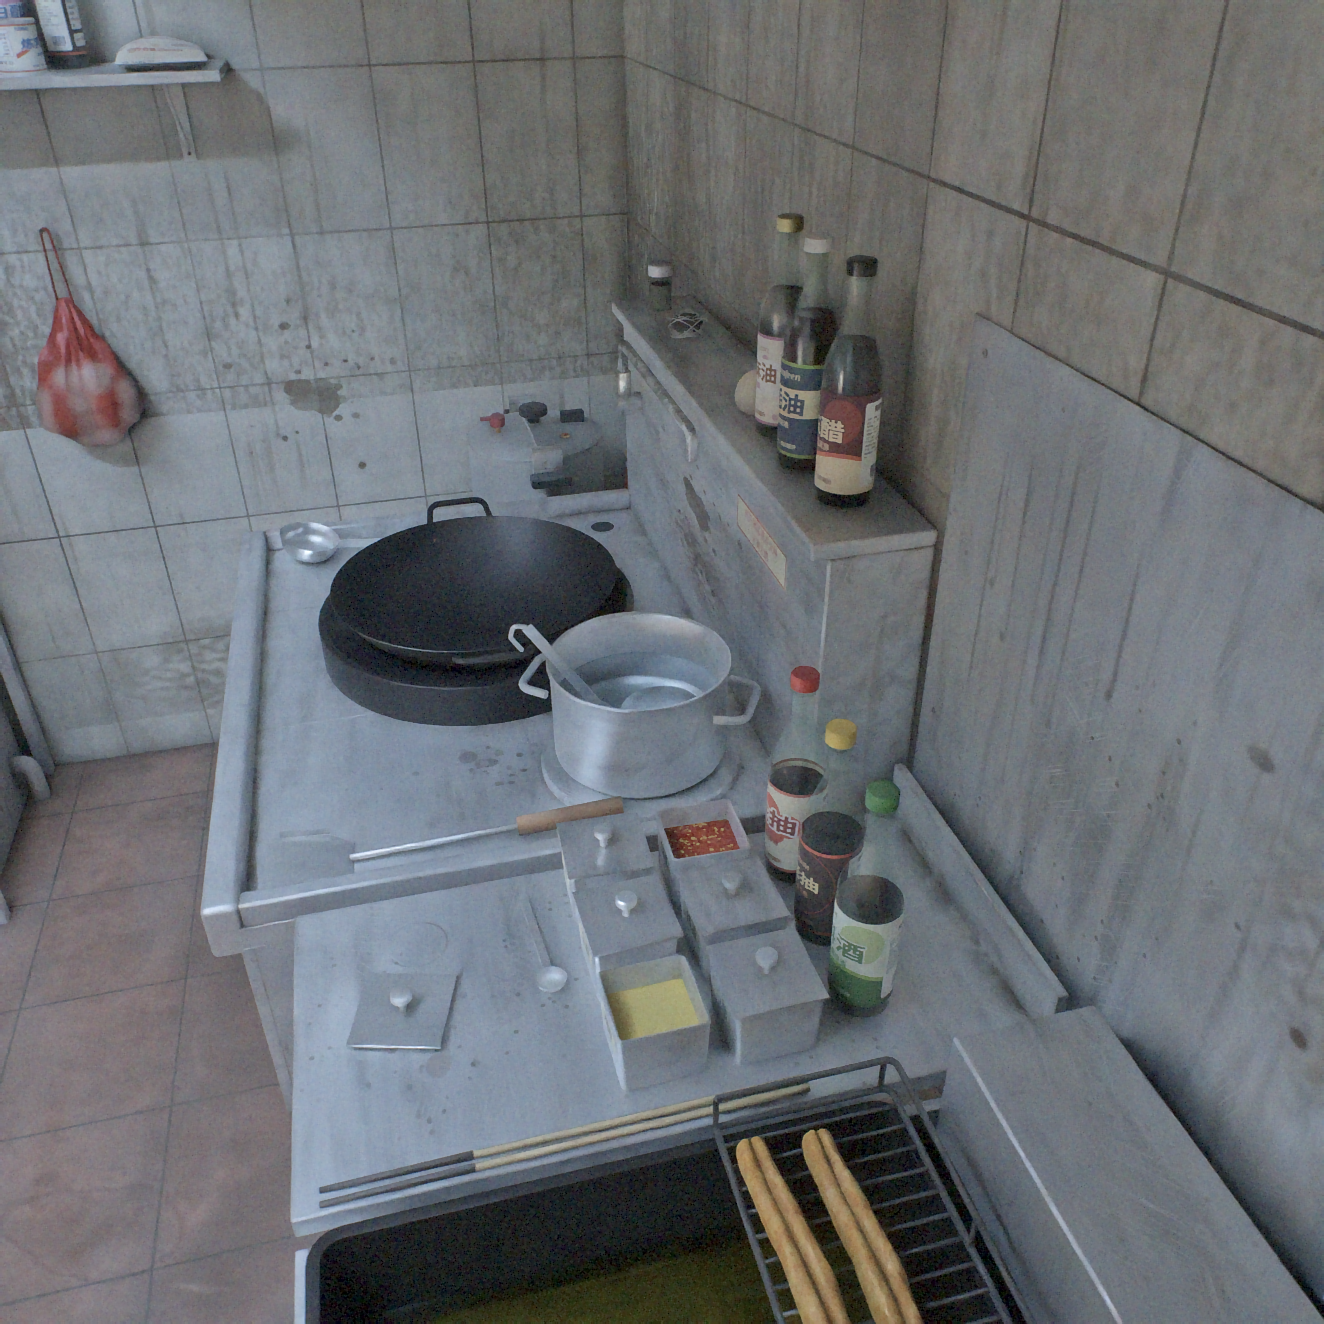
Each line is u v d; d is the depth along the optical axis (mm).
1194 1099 957
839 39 1335
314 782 1535
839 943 1123
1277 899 827
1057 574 1044
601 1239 1048
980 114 1066
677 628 1573
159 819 2656
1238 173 769
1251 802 839
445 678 1644
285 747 1602
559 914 1290
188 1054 2099
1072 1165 902
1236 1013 889
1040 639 1089
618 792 1458
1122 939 1027
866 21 1262
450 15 2209
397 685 1620
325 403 2533
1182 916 937
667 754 1429
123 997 2213
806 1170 1076
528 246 2468
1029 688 1121
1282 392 759
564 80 2317
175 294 2344
